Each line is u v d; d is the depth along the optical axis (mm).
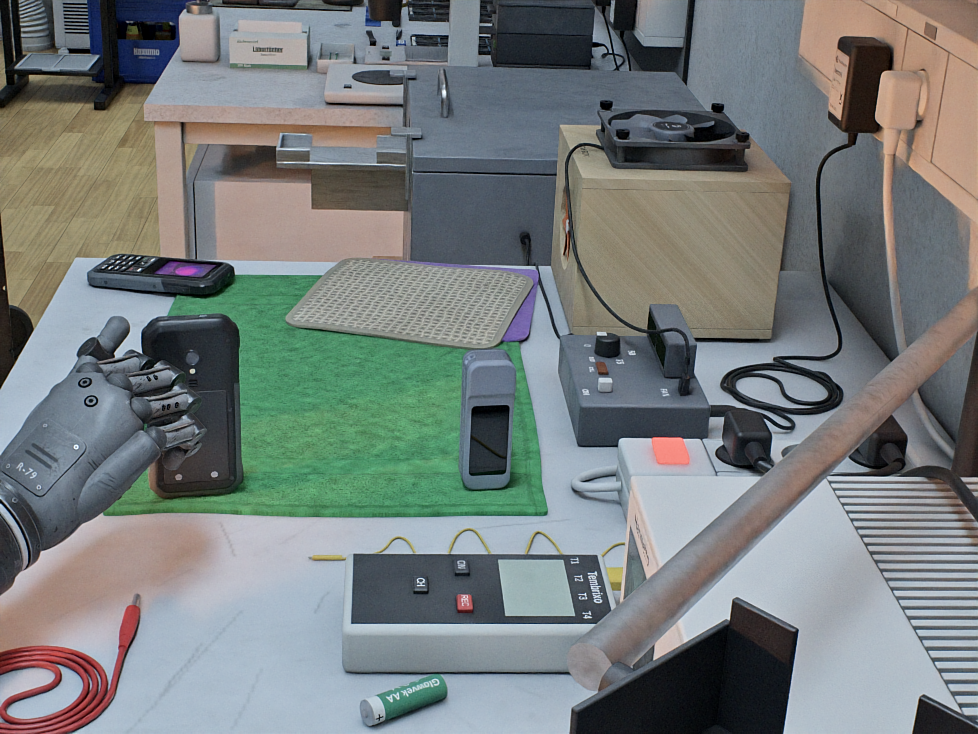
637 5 2277
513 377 1016
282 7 2957
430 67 2012
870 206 1402
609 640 486
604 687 473
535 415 1177
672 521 732
